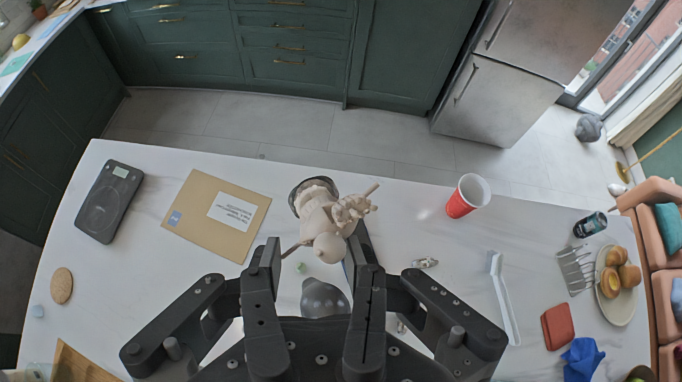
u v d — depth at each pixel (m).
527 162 1.941
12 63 0.724
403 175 1.738
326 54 1.507
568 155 2.065
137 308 0.440
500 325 0.517
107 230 0.484
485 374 0.077
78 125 1.295
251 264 0.131
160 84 1.839
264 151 1.701
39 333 0.342
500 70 1.318
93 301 0.421
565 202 1.816
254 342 0.068
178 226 0.535
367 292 0.099
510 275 0.573
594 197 1.890
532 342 0.501
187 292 0.095
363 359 0.065
